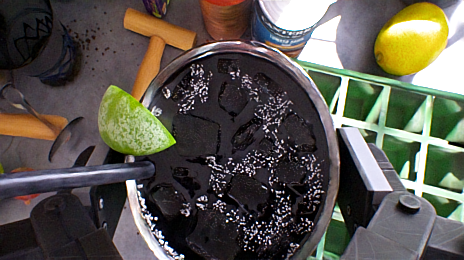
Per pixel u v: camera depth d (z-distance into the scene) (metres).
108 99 0.130
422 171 0.514
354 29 0.588
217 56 0.134
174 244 0.134
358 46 0.585
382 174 0.121
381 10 0.591
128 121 0.123
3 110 0.581
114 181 0.120
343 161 0.139
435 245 0.104
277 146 0.133
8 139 0.576
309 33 0.506
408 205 0.106
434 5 0.526
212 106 0.134
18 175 0.094
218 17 0.494
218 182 0.134
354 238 0.091
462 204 0.509
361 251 0.088
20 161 0.572
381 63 0.542
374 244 0.089
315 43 0.587
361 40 0.586
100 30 0.593
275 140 0.133
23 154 0.573
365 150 0.132
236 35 0.566
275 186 0.133
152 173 0.134
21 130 0.548
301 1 0.480
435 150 0.535
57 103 0.581
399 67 0.526
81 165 0.136
